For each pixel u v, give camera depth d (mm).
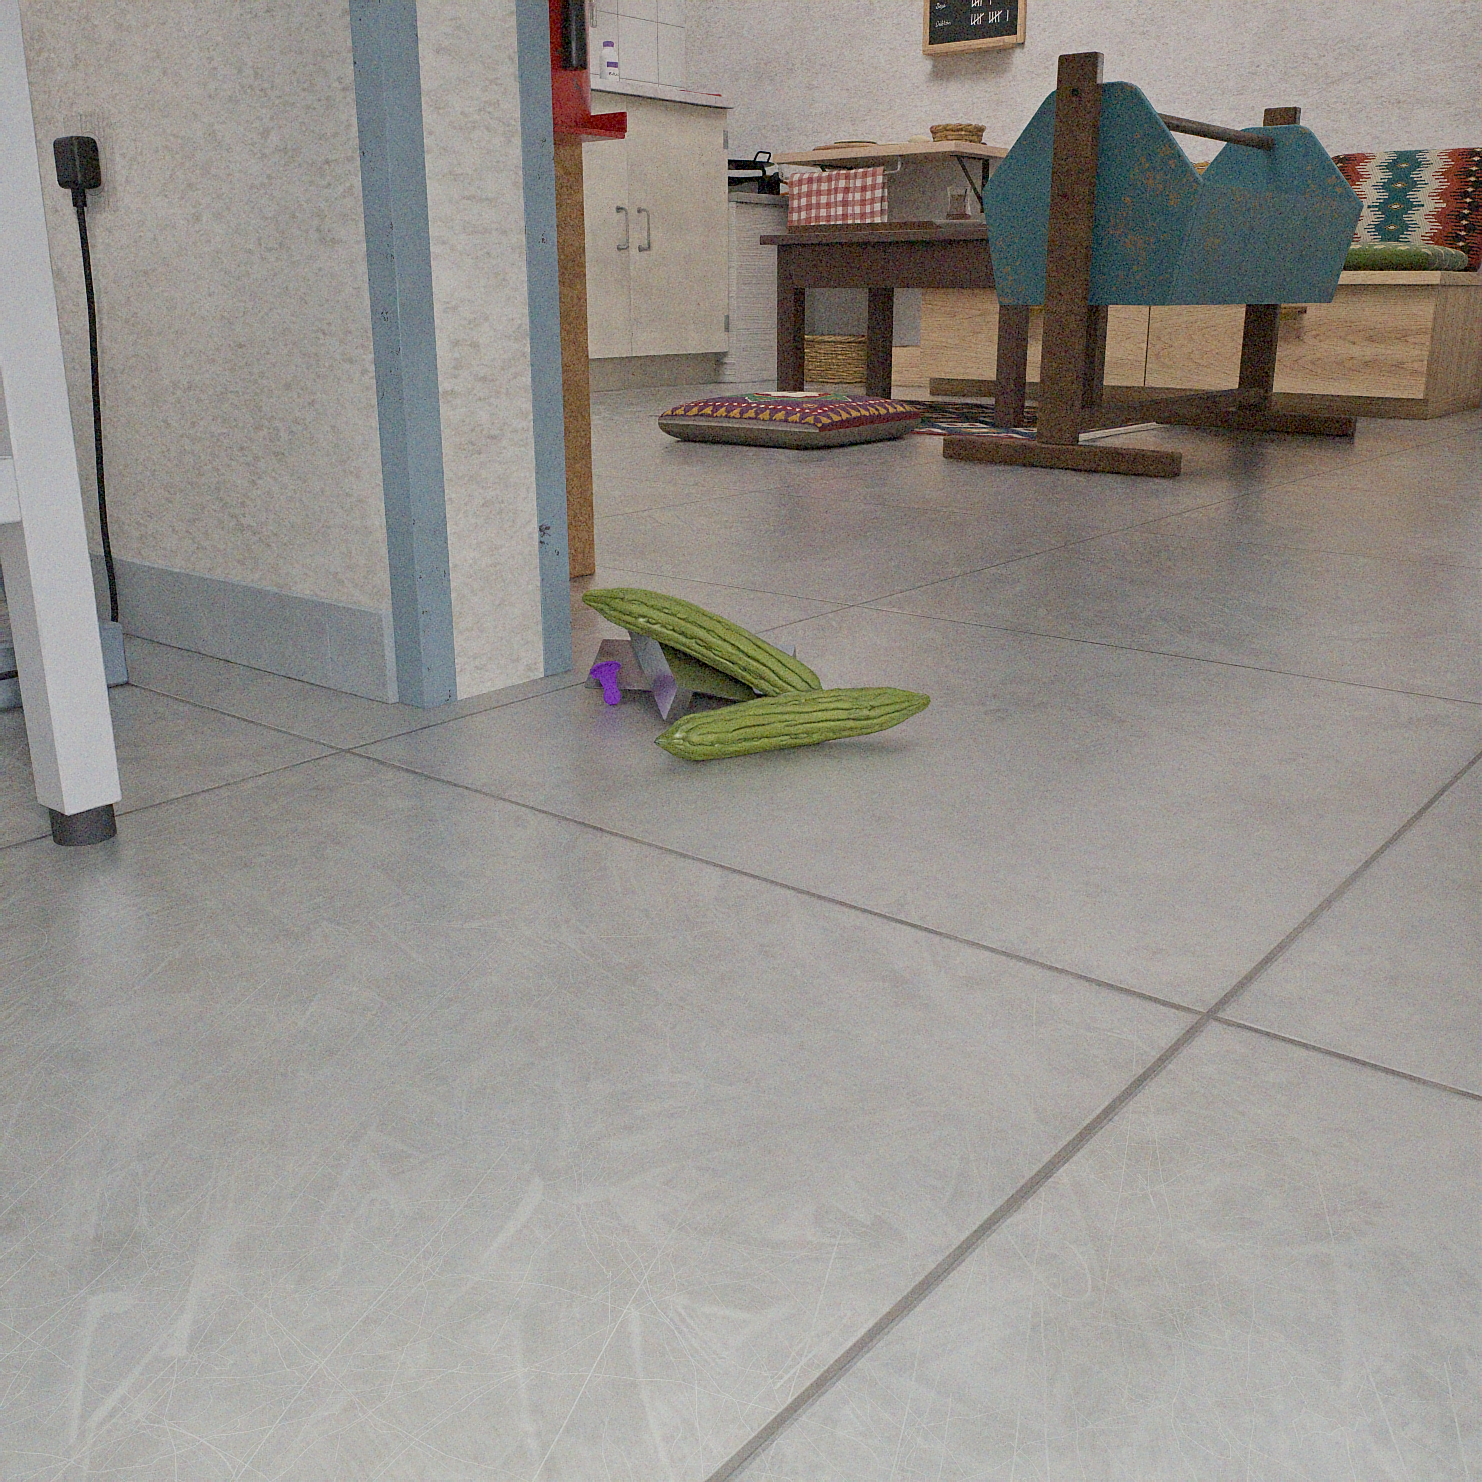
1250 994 637
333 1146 526
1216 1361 418
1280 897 739
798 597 1464
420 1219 485
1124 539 1799
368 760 960
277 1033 607
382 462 1041
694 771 936
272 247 1067
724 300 4767
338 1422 397
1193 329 3711
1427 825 837
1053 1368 416
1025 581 1541
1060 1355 421
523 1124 540
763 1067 579
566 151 1447
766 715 956
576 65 1141
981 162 4590
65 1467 381
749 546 1756
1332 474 2432
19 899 741
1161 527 1889
